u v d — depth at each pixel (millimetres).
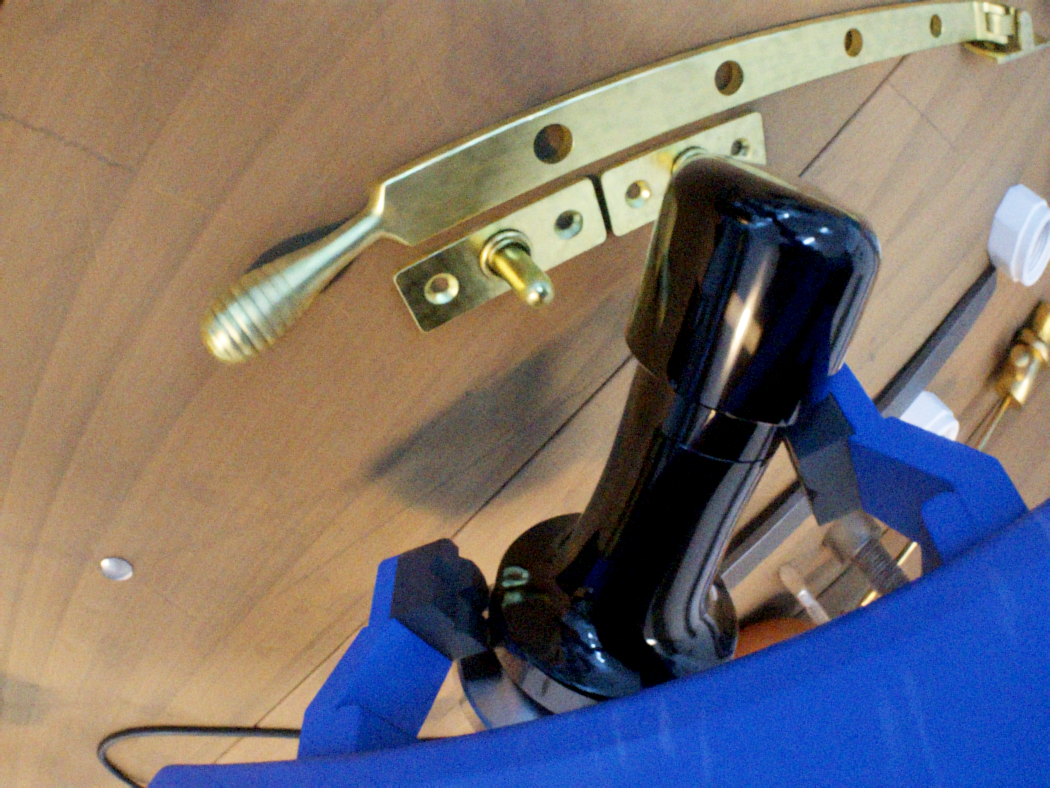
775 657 57
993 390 319
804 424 87
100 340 104
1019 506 55
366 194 110
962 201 182
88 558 134
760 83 117
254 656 186
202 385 120
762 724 52
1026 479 304
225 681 190
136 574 144
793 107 131
